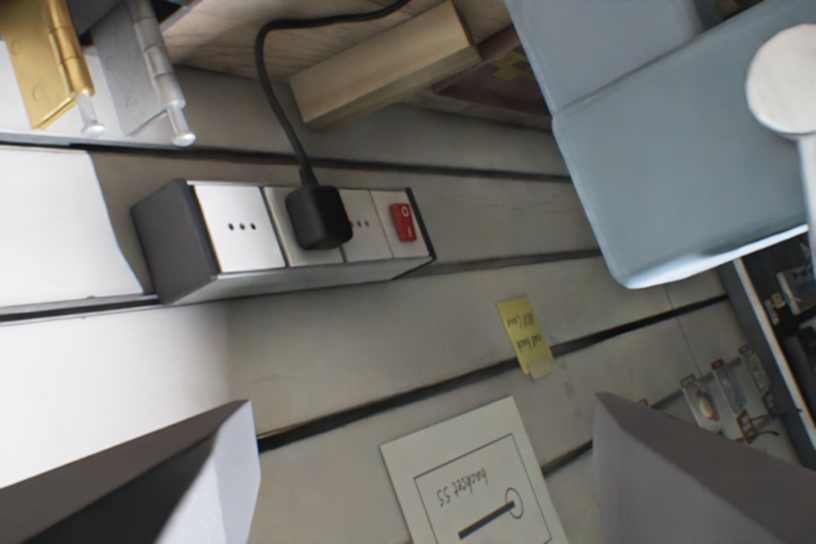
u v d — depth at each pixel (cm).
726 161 31.3
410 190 72.9
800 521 5.4
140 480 6.9
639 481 7.5
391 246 67.7
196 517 7.9
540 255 100.7
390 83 69.4
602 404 9.0
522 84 92.6
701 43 31.7
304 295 65.3
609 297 111.1
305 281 62.1
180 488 7.6
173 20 47.3
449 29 68.2
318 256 60.0
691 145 31.9
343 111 71.7
